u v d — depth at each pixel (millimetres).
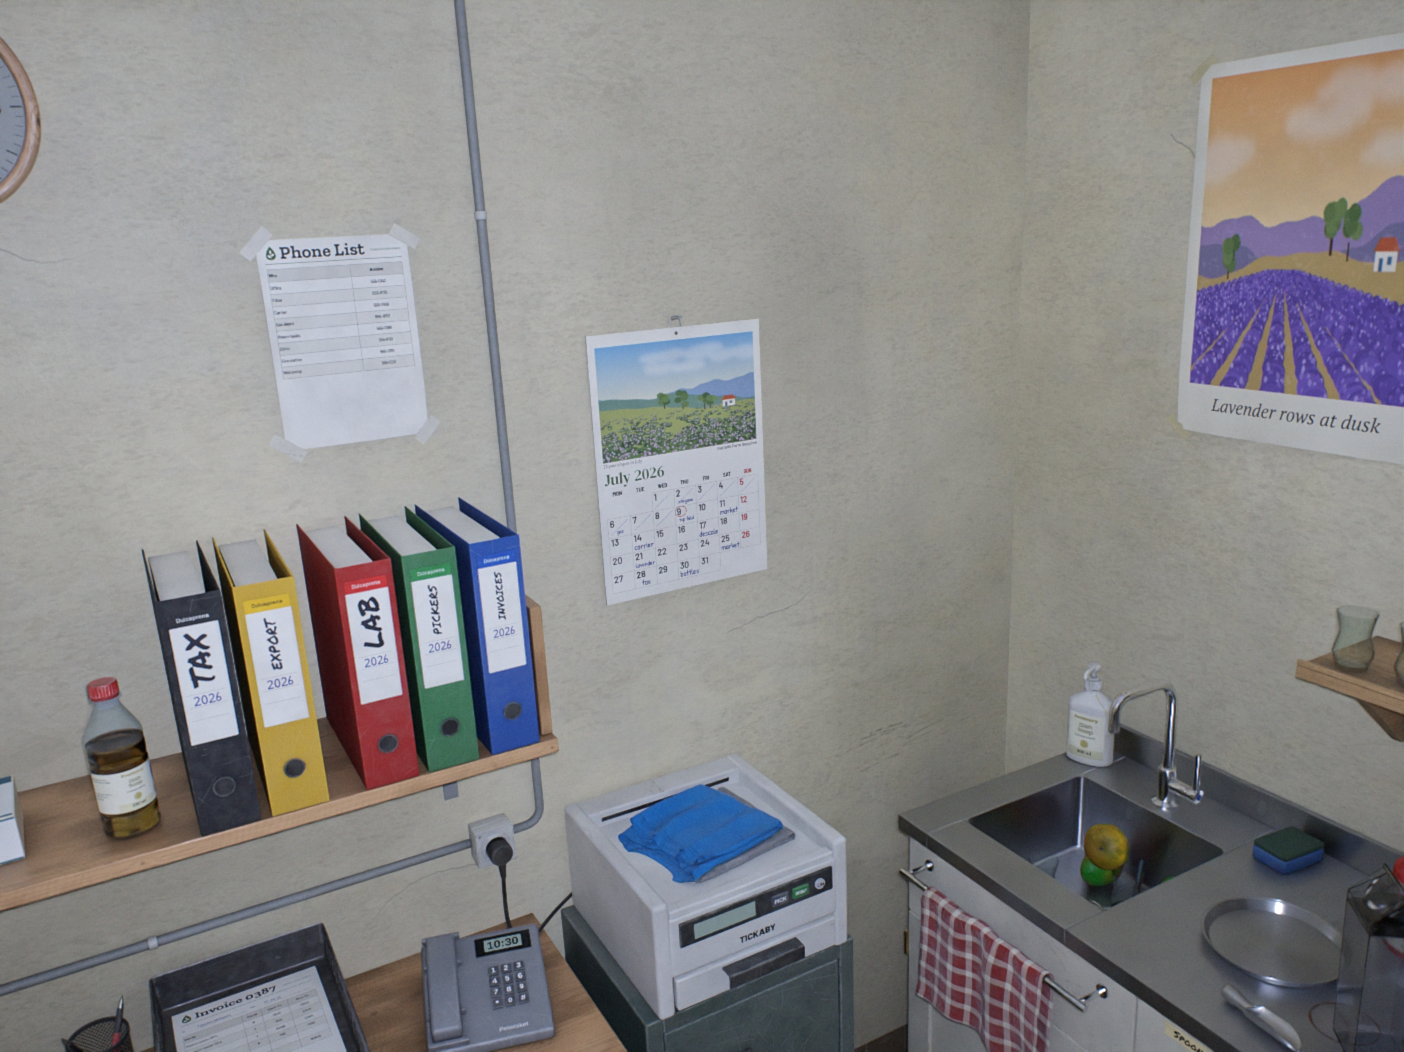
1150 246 1926
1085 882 2023
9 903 1279
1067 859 2096
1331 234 1641
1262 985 1526
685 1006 1695
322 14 1484
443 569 1451
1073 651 2258
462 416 1703
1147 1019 1575
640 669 1967
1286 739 1861
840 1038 1914
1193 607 1979
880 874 2388
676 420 1878
